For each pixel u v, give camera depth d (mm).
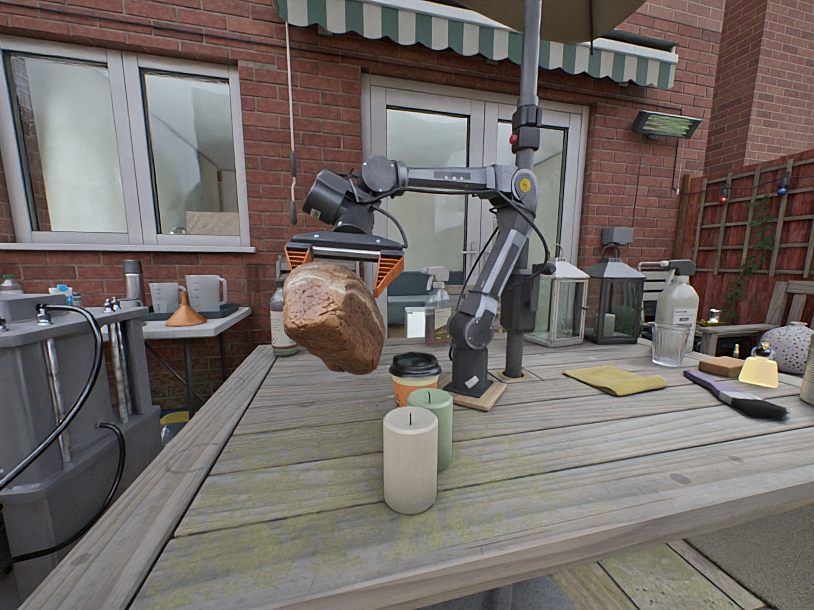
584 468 419
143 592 259
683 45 2324
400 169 522
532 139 671
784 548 1142
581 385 702
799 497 399
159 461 427
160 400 1829
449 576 286
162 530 318
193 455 441
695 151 2485
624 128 2305
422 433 327
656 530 344
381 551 297
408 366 465
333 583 267
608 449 463
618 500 363
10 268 1583
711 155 3397
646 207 2453
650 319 2618
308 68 1771
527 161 680
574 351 979
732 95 3204
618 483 391
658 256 2545
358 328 375
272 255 1862
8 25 1459
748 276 2132
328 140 1847
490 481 392
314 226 1895
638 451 459
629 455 450
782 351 1633
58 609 246
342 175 533
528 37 649
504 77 2042
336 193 496
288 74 1647
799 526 1238
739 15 3131
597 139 2264
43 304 853
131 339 1032
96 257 1661
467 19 1733
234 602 252
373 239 467
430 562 287
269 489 377
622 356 924
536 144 675
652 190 2441
